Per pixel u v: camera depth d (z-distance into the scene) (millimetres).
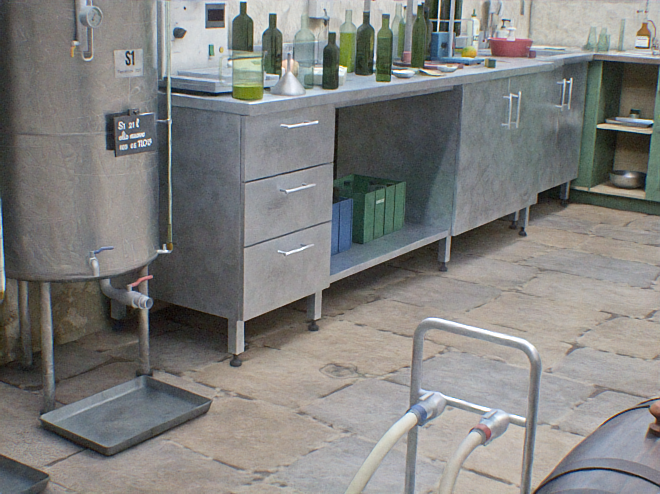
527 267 4771
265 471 2756
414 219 4682
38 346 3554
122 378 3335
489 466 2817
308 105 3432
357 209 4270
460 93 4425
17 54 2731
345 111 4778
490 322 4000
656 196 5836
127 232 2961
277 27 4358
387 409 3166
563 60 5485
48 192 2826
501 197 4938
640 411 1684
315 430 3005
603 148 6146
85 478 2678
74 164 2819
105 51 2784
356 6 4828
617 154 6323
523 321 4019
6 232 2881
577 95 5800
